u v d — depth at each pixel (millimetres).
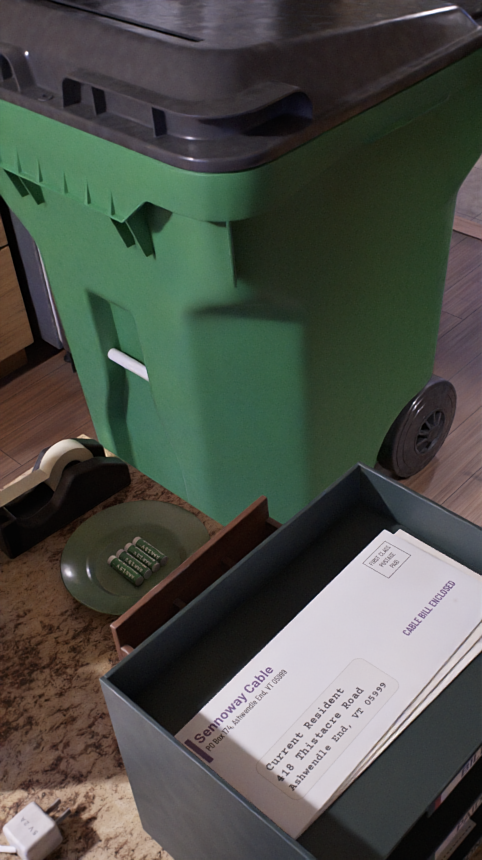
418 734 639
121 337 1947
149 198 1427
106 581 963
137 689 675
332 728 643
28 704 869
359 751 629
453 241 3152
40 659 904
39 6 1529
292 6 1560
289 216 1500
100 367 1974
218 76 1327
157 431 2068
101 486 1038
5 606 955
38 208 1785
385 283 1798
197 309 1610
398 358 1970
